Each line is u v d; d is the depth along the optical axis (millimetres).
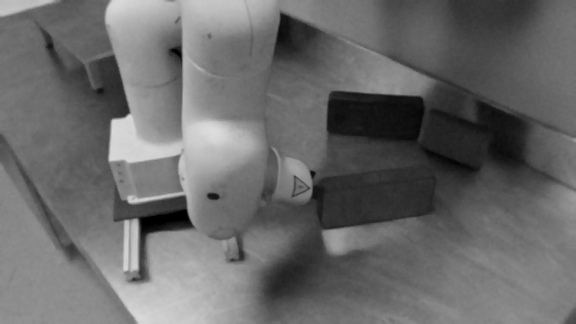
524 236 678
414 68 896
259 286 620
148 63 598
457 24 798
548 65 714
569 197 738
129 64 600
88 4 1147
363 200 673
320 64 1082
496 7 736
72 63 1104
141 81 614
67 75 1061
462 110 848
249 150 438
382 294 607
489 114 810
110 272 641
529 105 763
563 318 577
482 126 745
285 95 982
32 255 1831
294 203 599
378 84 976
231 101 421
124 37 576
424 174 669
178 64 638
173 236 688
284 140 863
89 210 732
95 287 1712
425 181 671
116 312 1632
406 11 864
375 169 796
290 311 590
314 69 1065
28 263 1801
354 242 675
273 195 575
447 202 734
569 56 685
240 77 400
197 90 420
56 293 1695
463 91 831
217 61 384
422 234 684
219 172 437
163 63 610
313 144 852
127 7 566
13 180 1886
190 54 395
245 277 631
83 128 901
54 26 1050
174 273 638
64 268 1780
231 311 592
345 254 658
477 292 607
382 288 614
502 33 746
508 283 617
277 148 845
